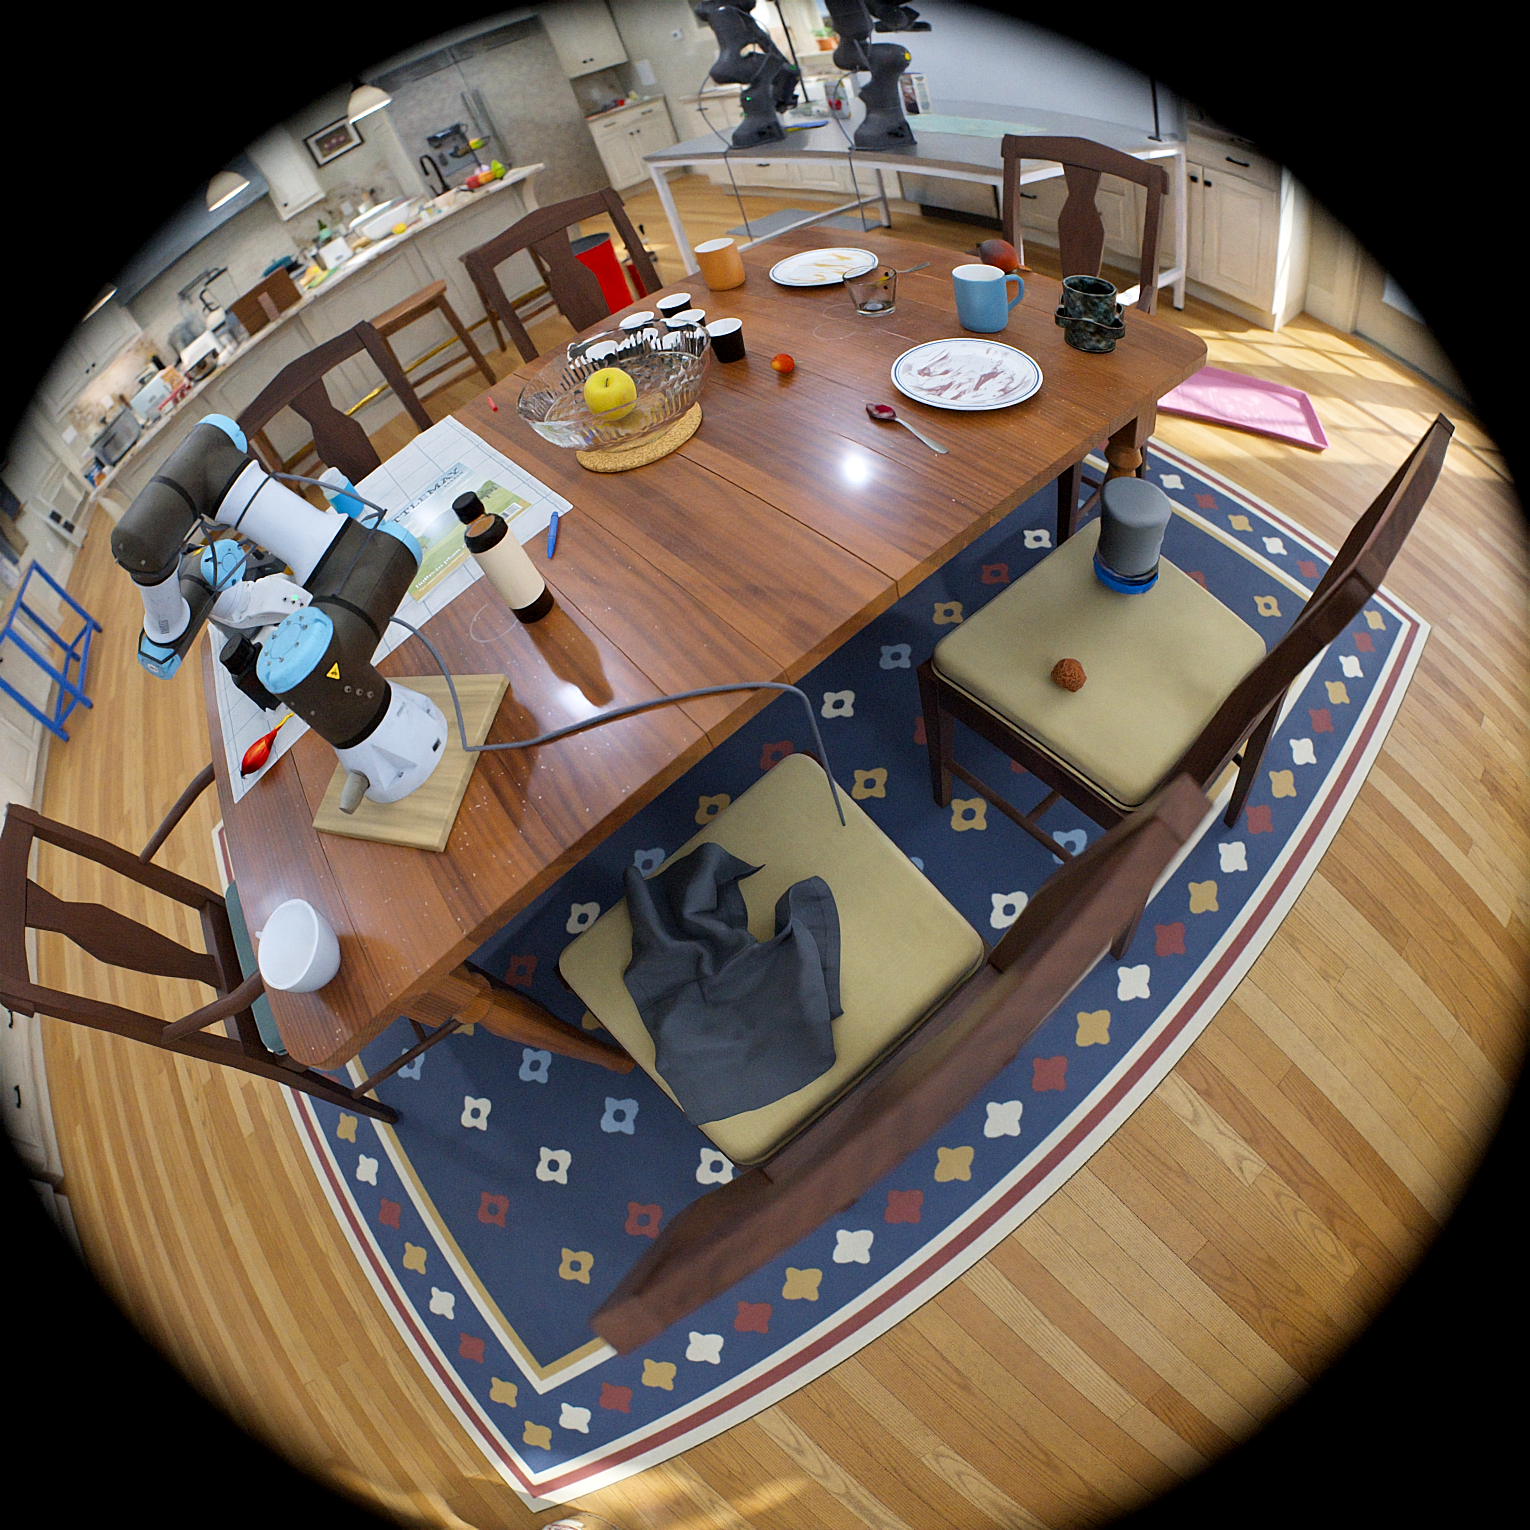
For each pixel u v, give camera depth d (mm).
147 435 2066
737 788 1550
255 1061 964
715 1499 845
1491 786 1054
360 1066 1439
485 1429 971
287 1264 1222
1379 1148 847
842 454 841
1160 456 1747
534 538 905
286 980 632
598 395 912
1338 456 1618
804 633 714
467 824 704
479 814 706
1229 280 1933
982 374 863
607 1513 846
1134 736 889
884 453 825
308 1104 1418
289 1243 1250
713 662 724
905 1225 1066
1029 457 771
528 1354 1056
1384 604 1346
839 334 1005
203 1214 1319
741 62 1483
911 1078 308
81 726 2800
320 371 1230
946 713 1139
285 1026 644
